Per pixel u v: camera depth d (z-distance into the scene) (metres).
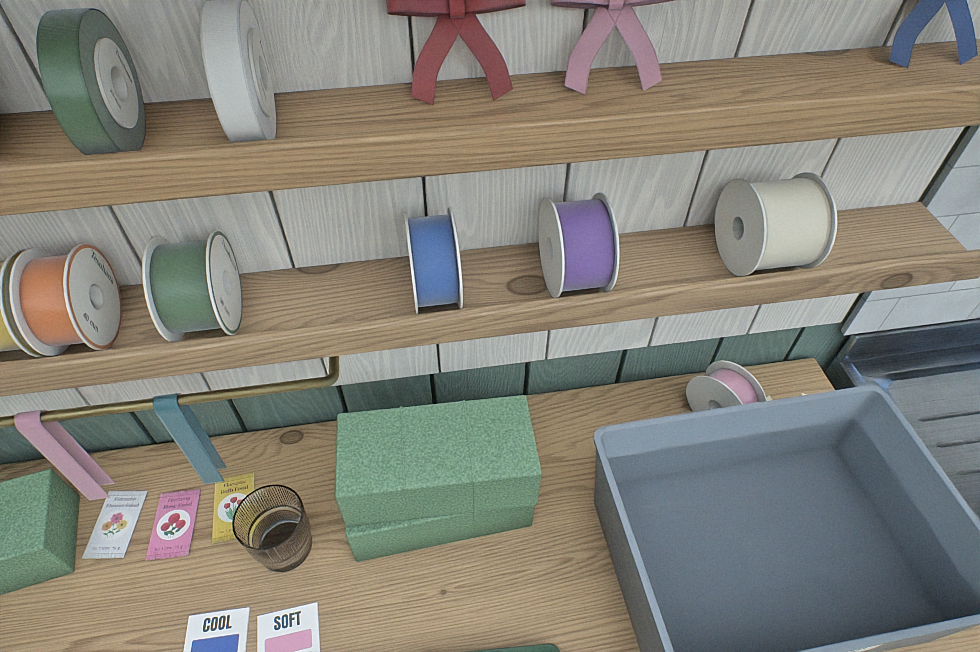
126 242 0.633
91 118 0.418
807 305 0.890
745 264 0.652
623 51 0.566
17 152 0.483
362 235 0.673
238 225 0.639
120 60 0.458
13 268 0.545
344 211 0.647
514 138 0.475
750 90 0.547
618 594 0.775
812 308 0.898
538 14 0.530
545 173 0.651
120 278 0.665
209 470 0.791
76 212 0.599
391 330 0.612
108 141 0.435
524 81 0.556
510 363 0.881
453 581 0.785
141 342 0.620
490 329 0.634
